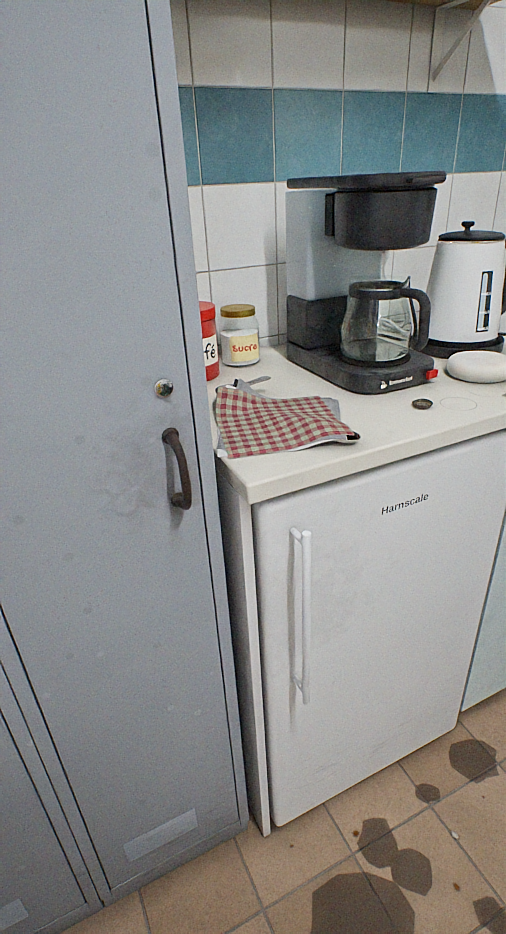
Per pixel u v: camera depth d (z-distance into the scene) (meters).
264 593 0.745
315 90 0.962
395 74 1.014
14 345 0.493
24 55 0.408
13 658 0.642
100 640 0.690
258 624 0.805
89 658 0.695
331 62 0.953
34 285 0.479
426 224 0.779
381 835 1.074
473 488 0.849
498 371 0.871
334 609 0.823
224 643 0.800
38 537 0.588
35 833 0.795
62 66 0.421
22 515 0.568
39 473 0.557
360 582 0.823
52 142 0.439
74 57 0.422
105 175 0.466
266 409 0.811
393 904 0.970
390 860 1.033
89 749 0.769
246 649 0.821
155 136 0.470
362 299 0.847
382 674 0.973
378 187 0.740
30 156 0.437
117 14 0.422
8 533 0.570
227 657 0.817
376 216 0.755
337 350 0.972
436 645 1.016
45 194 0.453
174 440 0.589
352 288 0.857
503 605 1.085
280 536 0.702
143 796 0.873
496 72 1.107
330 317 0.966
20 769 0.725
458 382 0.900
